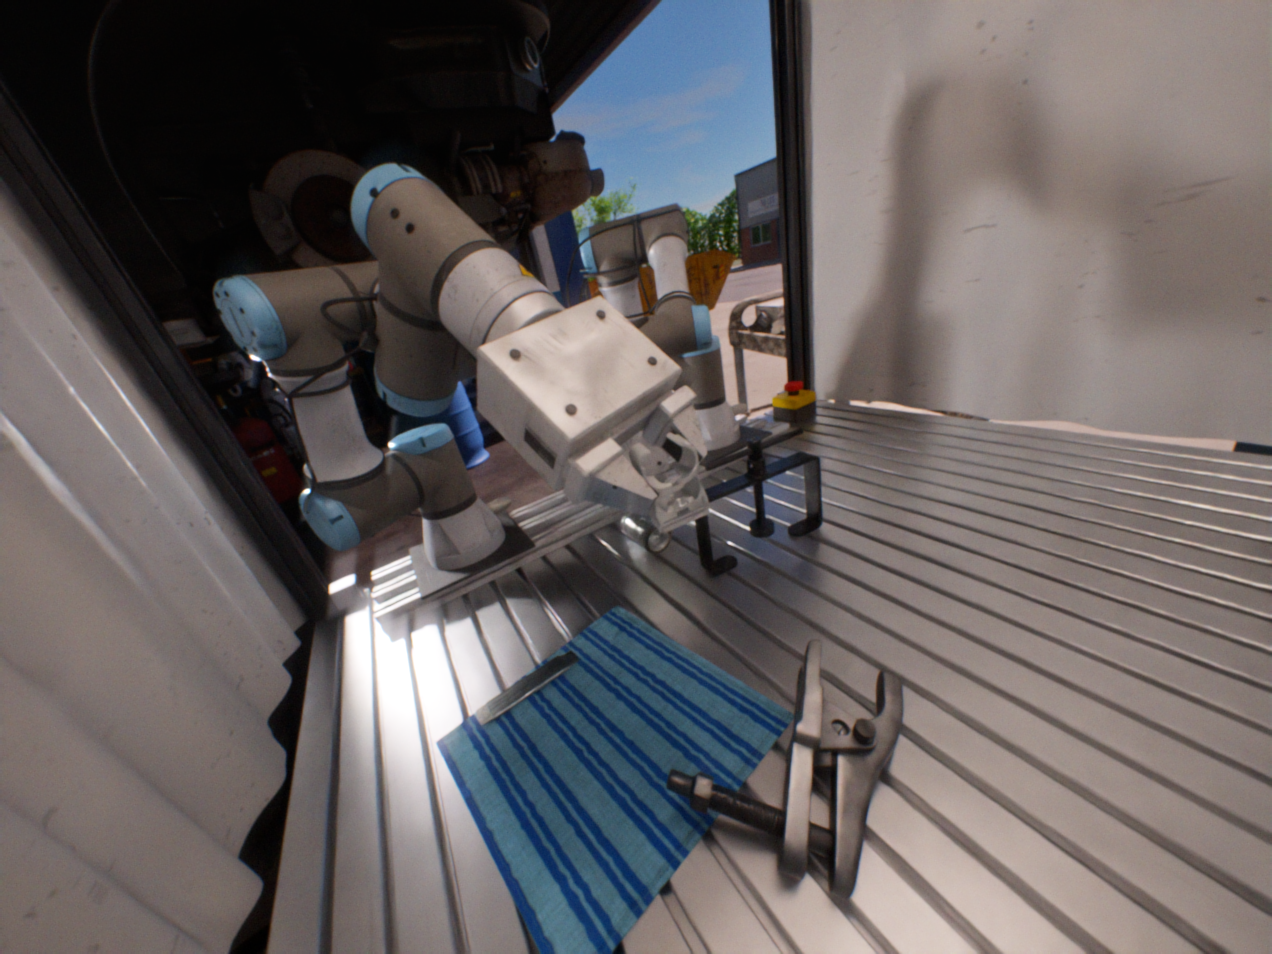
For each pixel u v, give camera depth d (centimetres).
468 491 68.8
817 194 92.4
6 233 45.8
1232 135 51.2
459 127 149.3
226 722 41.3
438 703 50.2
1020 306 71.9
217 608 51.2
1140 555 47.4
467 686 51.5
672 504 25.5
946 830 31.2
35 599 30.9
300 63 123.0
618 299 77.6
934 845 29.7
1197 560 45.0
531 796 38.4
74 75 86.1
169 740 36.9
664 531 25.9
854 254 91.6
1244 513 49.1
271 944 33.0
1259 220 52.2
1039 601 45.1
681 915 30.2
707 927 28.5
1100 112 58.4
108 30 96.2
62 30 84.2
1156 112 55.2
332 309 45.3
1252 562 44.0
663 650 49.7
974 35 65.5
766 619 50.5
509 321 25.1
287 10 115.1
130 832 29.4
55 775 26.6
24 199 45.7
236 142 131.2
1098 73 57.1
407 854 36.5
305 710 53.9
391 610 63.8
